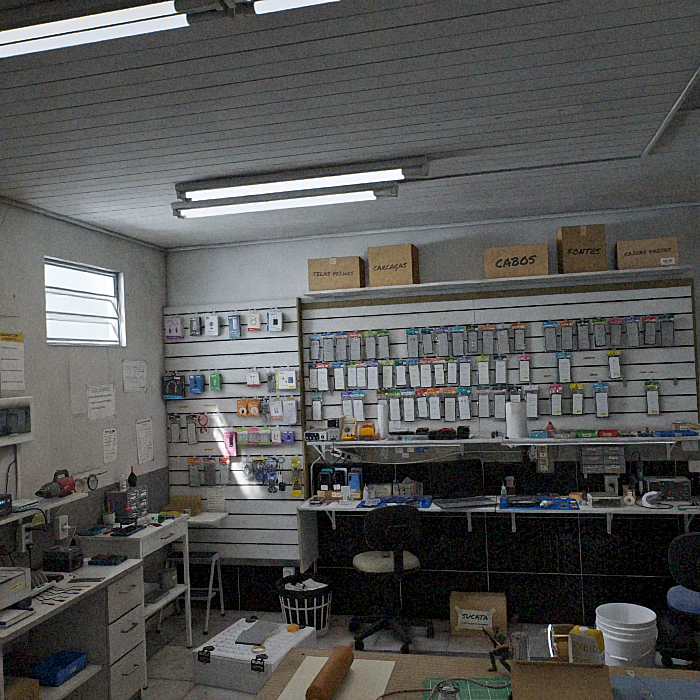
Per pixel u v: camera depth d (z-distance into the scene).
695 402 4.301
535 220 4.559
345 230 4.766
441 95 2.403
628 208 4.401
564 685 1.491
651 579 4.359
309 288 4.619
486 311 4.609
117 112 2.430
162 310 5.100
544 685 1.499
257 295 5.012
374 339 4.773
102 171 3.134
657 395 4.344
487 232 4.631
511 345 4.568
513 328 4.552
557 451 4.501
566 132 2.862
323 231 4.768
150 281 4.948
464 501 4.352
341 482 4.666
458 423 4.643
